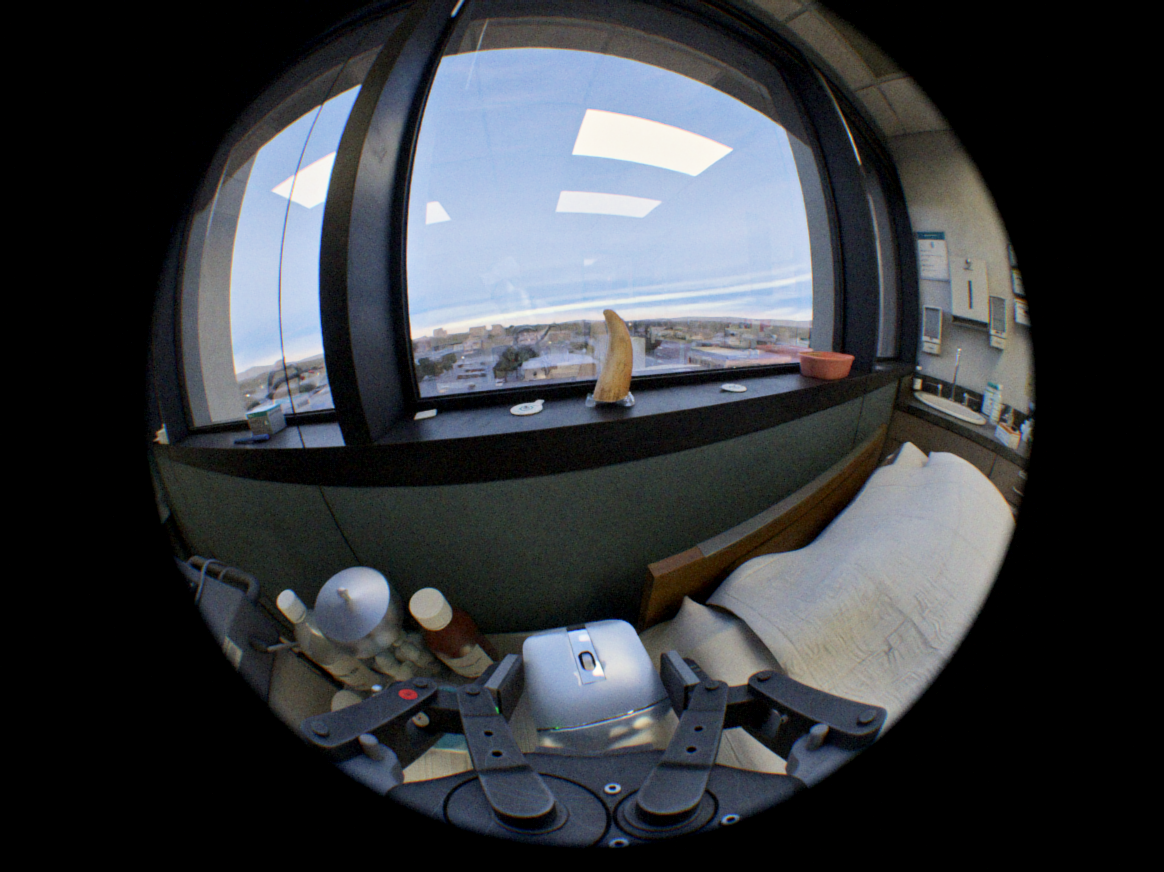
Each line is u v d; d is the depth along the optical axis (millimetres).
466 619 198
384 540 273
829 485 341
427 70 177
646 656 82
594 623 108
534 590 354
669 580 249
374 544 270
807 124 370
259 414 217
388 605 148
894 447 630
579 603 388
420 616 155
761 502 437
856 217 396
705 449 354
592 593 386
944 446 350
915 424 520
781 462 421
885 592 90
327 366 204
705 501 385
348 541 258
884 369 544
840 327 563
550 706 54
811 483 335
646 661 79
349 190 158
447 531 292
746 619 161
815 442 447
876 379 502
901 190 438
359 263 209
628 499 342
